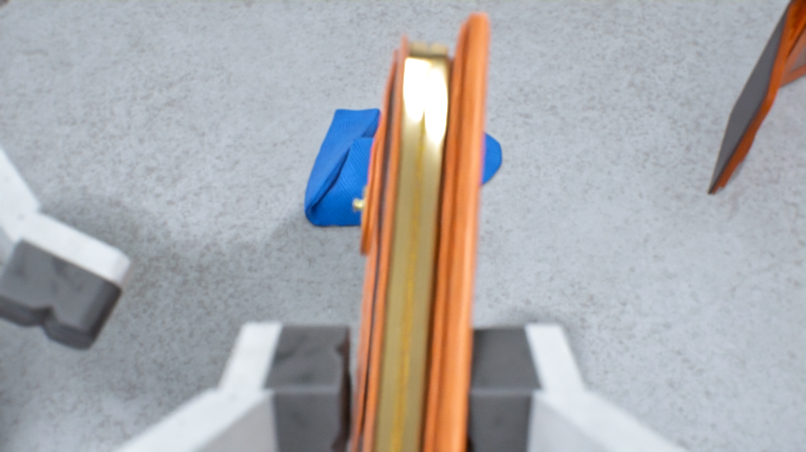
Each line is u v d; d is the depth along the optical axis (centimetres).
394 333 8.9
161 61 61.5
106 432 44.9
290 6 63.9
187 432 7.5
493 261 49.0
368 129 53.5
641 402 43.3
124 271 11.8
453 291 8.3
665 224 49.5
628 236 49.2
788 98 54.3
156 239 52.1
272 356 8.9
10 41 64.3
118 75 61.0
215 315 48.5
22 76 61.9
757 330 45.1
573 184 51.8
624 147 53.1
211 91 59.3
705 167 51.7
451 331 8.2
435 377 8.7
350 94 57.9
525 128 54.7
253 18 63.4
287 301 48.7
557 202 51.1
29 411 46.0
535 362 8.9
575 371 8.7
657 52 57.7
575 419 7.8
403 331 8.9
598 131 54.1
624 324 45.9
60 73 61.7
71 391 46.5
